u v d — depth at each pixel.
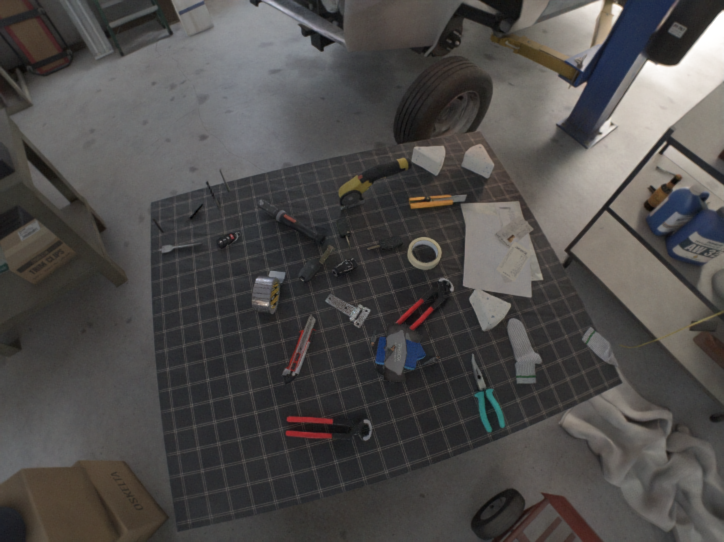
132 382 1.693
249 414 0.912
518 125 2.599
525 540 1.210
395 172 1.152
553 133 2.577
